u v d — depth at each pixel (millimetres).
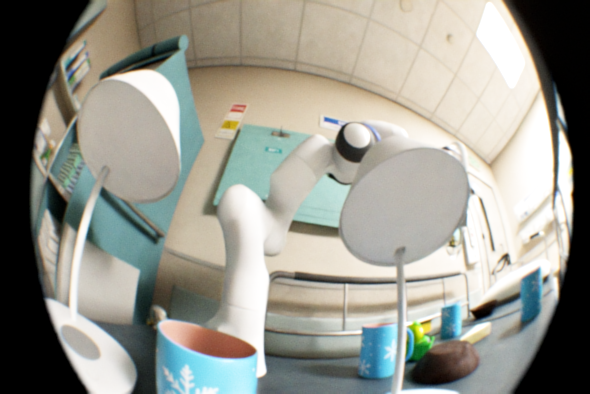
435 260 832
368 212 204
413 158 151
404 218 199
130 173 163
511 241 1117
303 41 1301
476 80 1007
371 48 1250
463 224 417
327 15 1069
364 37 1175
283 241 493
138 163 159
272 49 1378
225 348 140
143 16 685
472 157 1682
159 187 202
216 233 733
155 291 537
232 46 1326
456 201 165
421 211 187
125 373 52
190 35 1133
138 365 97
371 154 208
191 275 621
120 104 95
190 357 68
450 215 180
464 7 449
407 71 1329
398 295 214
